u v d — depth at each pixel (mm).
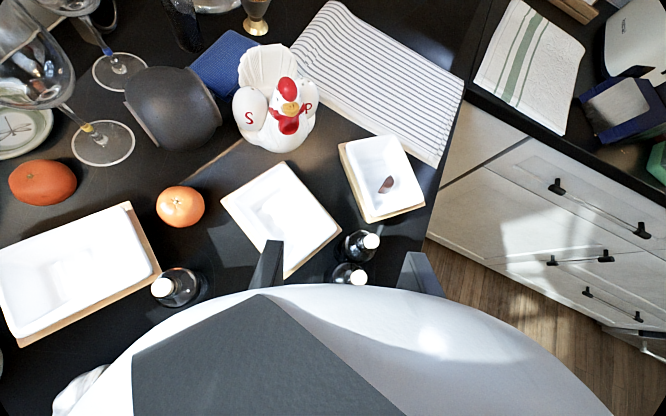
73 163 322
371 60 483
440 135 463
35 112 321
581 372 1414
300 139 369
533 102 551
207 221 338
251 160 377
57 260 270
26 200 278
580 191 690
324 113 430
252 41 420
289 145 365
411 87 486
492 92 538
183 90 283
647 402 1452
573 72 622
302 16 485
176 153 355
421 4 578
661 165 558
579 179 658
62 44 364
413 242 396
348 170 366
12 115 315
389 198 385
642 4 613
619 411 1396
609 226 753
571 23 697
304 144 404
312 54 446
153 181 337
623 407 1408
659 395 1485
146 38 397
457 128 659
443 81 508
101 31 370
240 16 451
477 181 803
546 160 637
